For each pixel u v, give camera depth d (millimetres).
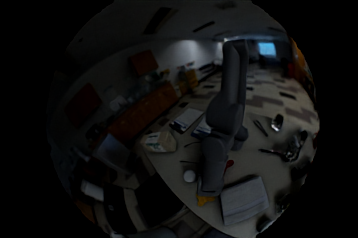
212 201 228
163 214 372
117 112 2080
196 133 570
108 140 1065
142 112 2151
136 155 1602
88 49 507
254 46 4514
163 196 510
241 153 339
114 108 1998
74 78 727
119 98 2036
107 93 1732
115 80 1790
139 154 1641
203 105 826
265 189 151
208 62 4413
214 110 147
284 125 278
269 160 229
